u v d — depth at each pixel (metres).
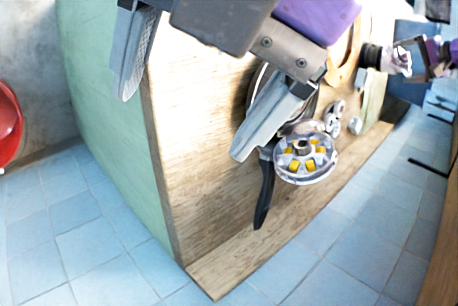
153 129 0.312
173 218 0.383
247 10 0.073
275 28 0.095
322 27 0.088
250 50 0.105
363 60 0.657
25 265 0.434
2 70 0.697
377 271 0.428
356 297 0.386
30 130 0.865
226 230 0.496
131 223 0.581
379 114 1.016
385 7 0.695
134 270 0.463
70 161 0.838
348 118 0.751
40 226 0.548
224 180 0.431
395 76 0.939
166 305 0.399
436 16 1.388
